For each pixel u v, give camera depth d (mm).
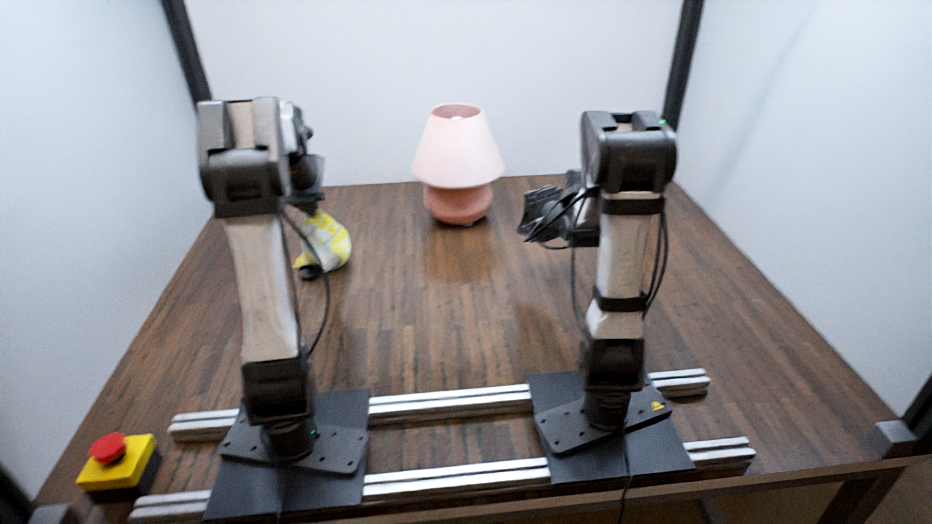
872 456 754
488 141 1195
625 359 692
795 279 1028
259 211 614
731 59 1189
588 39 1339
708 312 1022
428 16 1268
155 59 1119
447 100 1388
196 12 1208
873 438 765
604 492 714
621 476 692
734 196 1216
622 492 719
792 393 852
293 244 1236
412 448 772
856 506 845
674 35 1357
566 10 1294
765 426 799
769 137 1076
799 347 940
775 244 1081
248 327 642
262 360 649
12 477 626
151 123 1086
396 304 1049
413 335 974
